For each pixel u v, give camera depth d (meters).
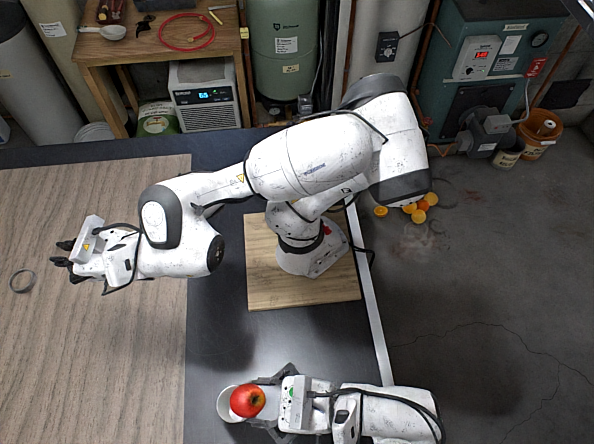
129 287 1.201
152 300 1.181
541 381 1.892
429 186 0.647
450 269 2.188
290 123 2.352
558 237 2.301
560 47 2.174
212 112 2.232
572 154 2.629
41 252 1.256
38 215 1.327
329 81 1.374
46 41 1.996
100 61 1.876
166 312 1.163
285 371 0.833
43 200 1.358
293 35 2.009
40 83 2.125
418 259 2.217
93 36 1.910
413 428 0.695
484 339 1.993
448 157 2.598
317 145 0.583
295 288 1.192
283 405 0.786
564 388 1.876
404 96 0.649
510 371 1.914
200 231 0.710
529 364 1.932
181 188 0.710
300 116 2.267
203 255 0.703
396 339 1.988
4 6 1.962
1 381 1.057
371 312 1.175
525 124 2.610
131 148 1.482
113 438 0.993
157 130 2.412
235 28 1.952
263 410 1.033
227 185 0.773
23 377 1.064
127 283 0.731
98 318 1.150
